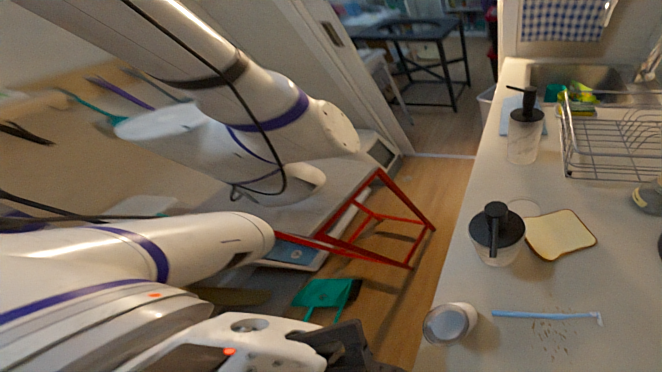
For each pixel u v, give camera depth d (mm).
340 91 1254
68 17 212
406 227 1373
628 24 837
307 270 1205
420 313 1052
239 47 1051
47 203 656
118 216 212
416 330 1007
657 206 401
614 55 943
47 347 112
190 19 264
